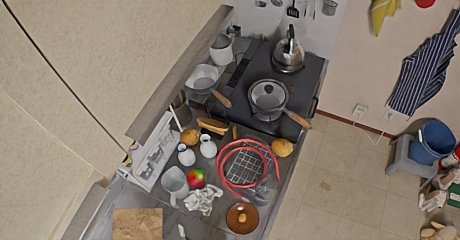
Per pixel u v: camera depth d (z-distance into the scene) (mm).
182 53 566
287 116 1311
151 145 965
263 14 1617
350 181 1880
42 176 316
